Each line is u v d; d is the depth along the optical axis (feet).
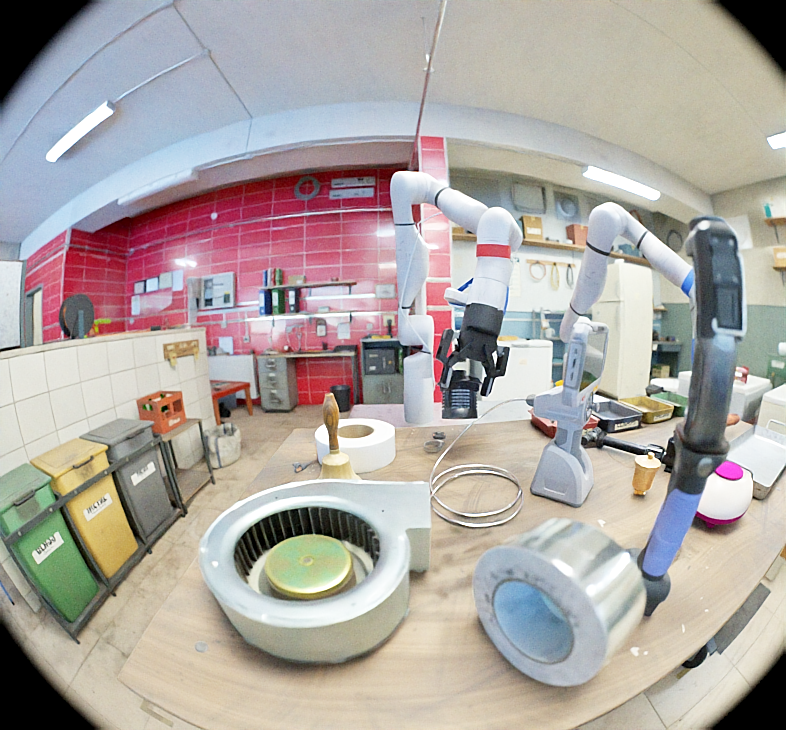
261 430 9.811
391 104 7.037
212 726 0.178
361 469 1.669
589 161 7.546
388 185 12.014
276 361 11.477
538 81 5.334
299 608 0.494
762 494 0.611
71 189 5.528
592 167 7.644
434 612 0.714
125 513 3.166
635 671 0.291
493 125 7.281
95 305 9.408
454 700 0.385
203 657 0.406
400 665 0.514
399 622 0.632
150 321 12.136
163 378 5.845
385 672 0.489
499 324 1.727
